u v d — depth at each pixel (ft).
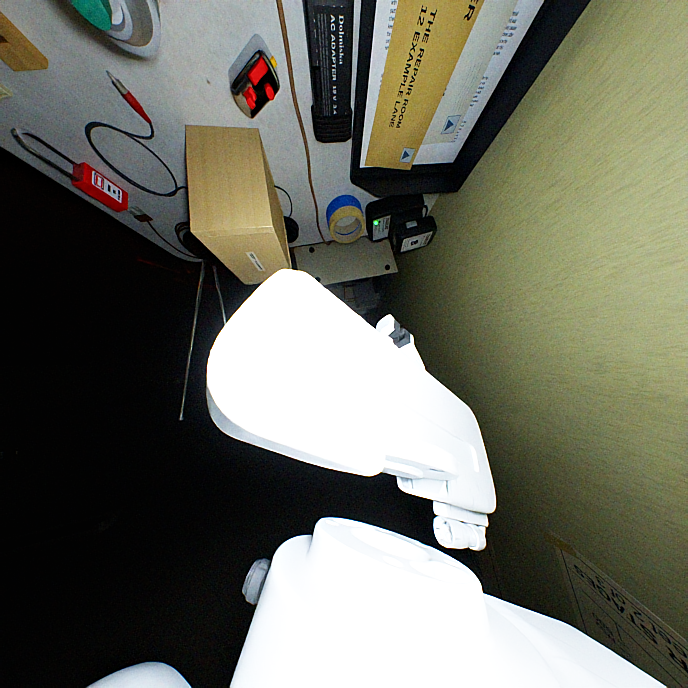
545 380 0.933
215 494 6.298
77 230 2.917
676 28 0.435
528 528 1.217
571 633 0.176
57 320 5.307
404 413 0.272
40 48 0.489
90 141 0.673
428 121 0.842
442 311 1.744
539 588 1.216
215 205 0.651
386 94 0.724
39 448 8.265
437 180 1.115
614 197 0.591
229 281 5.417
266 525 4.481
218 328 6.377
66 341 6.819
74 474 8.856
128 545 4.696
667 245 0.514
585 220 0.670
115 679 0.182
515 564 1.407
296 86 0.671
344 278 1.948
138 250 3.583
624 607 0.769
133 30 0.308
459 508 0.303
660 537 0.633
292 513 4.710
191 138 0.689
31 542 4.255
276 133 0.795
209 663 2.323
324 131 0.743
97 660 2.554
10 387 7.065
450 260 1.476
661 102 0.476
